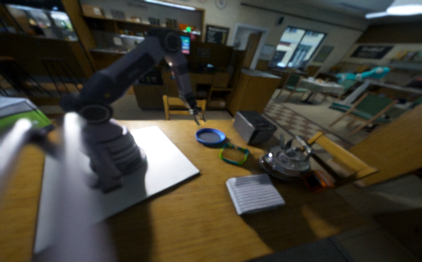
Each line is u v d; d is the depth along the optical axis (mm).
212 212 461
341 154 820
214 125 982
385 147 1234
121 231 389
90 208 73
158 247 368
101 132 392
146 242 374
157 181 526
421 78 3398
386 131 1223
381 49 4305
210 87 2372
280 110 3266
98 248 59
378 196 1381
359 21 4383
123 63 360
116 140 430
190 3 3345
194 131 884
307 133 2395
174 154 663
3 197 431
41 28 3123
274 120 2721
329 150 891
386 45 4216
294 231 438
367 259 917
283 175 579
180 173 570
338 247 955
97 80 341
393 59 3941
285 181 611
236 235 411
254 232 423
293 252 902
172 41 401
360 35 4763
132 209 442
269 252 385
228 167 646
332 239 994
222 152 735
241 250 382
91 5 2917
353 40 4856
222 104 2715
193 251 368
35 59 2435
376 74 2947
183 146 742
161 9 3322
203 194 514
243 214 467
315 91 3422
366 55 4644
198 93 2496
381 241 1022
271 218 465
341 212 512
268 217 467
